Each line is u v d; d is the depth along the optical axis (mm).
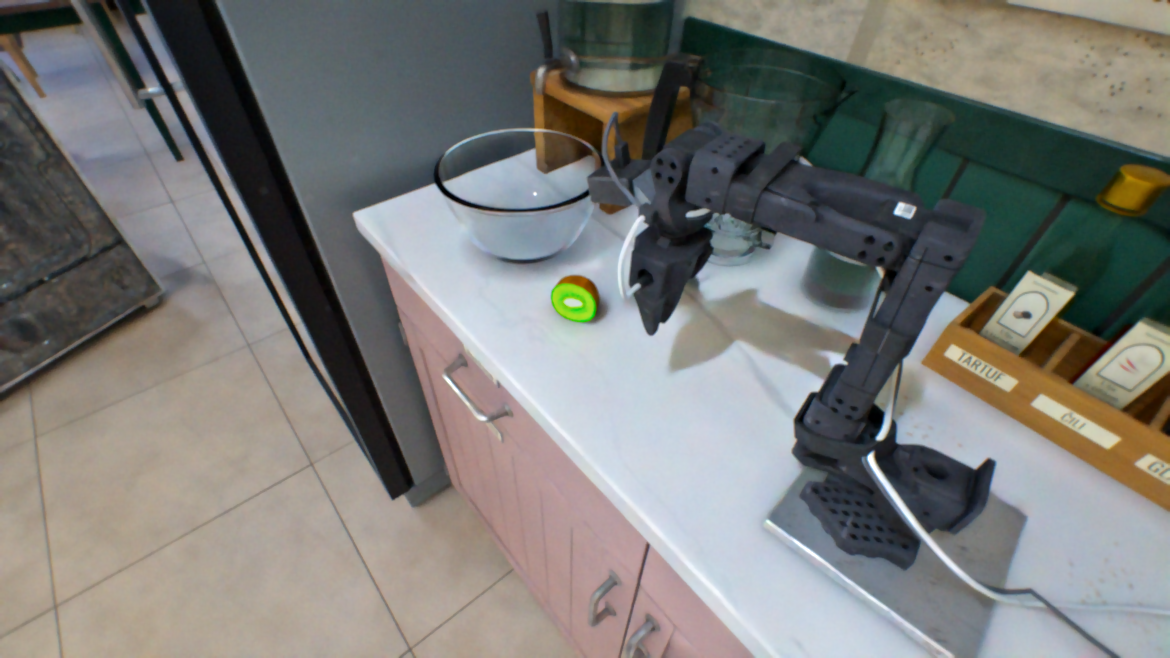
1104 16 453
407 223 751
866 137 651
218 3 578
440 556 1316
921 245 278
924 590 389
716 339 590
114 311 1837
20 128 1475
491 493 1034
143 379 1716
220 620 1212
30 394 1673
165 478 1465
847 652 373
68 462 1500
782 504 436
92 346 1819
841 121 666
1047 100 509
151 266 2133
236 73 631
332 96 701
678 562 426
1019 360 488
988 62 530
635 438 498
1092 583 406
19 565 1297
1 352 1591
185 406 1640
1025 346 500
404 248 709
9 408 1632
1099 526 438
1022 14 495
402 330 950
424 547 1332
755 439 497
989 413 519
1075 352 524
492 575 1284
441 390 965
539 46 855
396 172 820
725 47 736
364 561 1308
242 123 653
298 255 794
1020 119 523
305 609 1229
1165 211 474
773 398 532
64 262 1665
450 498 1426
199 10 570
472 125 858
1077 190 514
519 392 545
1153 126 463
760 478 468
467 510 1402
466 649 1172
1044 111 514
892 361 316
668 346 582
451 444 1134
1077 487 463
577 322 609
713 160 327
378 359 1011
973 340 512
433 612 1225
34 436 1561
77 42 4112
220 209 2435
